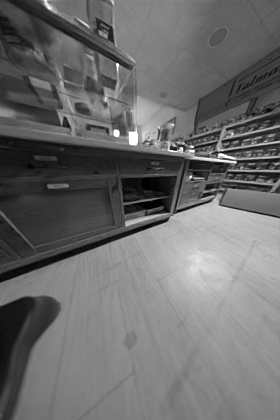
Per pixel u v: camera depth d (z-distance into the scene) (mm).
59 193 428
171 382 253
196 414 221
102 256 614
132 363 278
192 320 358
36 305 273
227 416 219
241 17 1086
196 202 1346
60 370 267
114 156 469
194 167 967
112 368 270
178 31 1202
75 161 402
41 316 273
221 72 1703
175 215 1169
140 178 1195
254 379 258
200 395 239
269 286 465
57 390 243
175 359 284
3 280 477
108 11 446
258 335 327
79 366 272
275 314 375
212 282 479
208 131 2183
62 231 509
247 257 618
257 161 1795
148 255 625
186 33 1219
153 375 262
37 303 279
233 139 1966
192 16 1083
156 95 2252
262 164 1749
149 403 230
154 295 427
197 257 614
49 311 295
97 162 444
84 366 273
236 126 1846
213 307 392
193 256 621
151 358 285
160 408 226
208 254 637
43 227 455
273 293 439
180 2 993
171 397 237
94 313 372
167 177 885
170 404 230
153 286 460
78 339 315
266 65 1459
